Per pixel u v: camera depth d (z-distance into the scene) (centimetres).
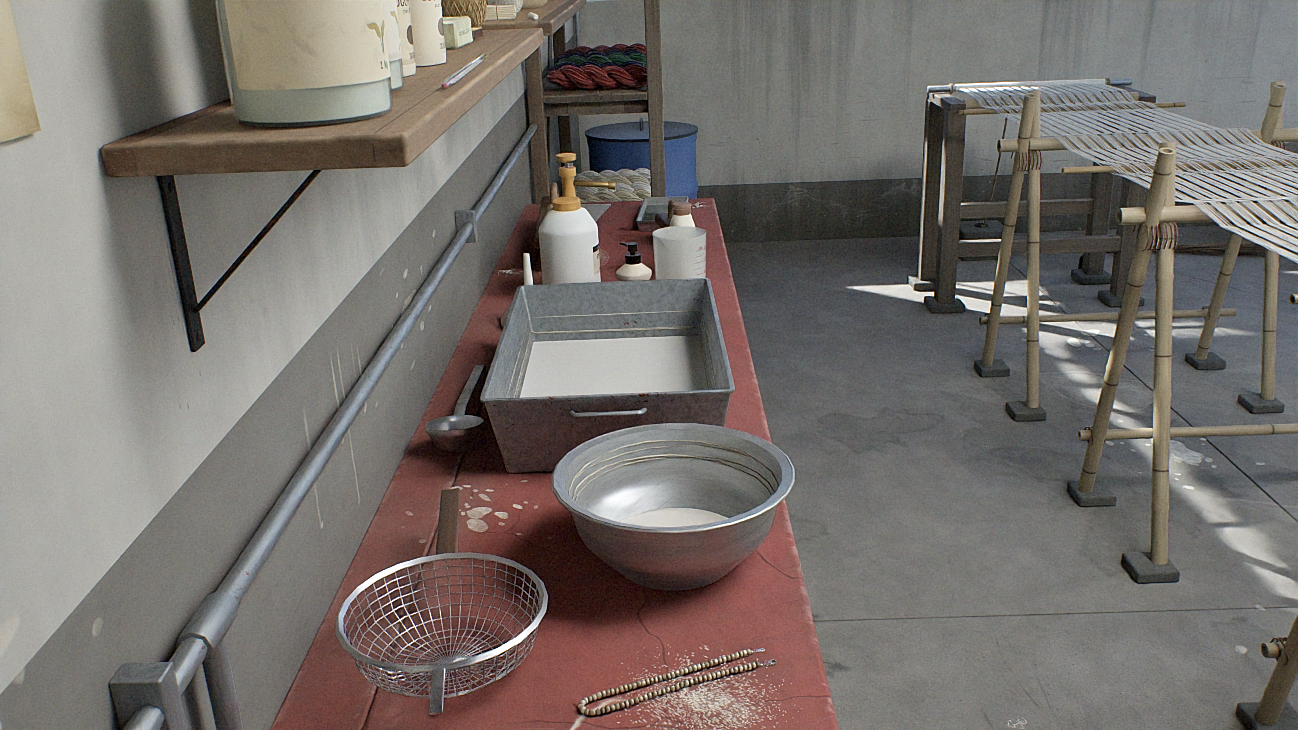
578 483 135.9
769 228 567.9
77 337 75.6
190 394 93.1
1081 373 386.5
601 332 204.6
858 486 313.6
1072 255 525.3
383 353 146.2
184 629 87.2
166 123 88.1
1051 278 492.2
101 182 79.5
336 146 78.8
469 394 177.8
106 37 81.0
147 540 84.7
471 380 186.0
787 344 425.2
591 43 536.1
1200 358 386.3
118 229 81.8
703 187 560.6
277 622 111.7
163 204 88.9
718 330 175.6
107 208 80.3
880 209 564.2
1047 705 222.4
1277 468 314.3
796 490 312.8
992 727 216.9
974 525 290.6
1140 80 541.2
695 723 106.7
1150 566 263.4
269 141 78.8
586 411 153.7
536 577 118.5
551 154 407.2
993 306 374.3
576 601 127.3
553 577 132.4
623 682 113.1
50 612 71.2
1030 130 338.6
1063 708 221.3
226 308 101.4
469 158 232.6
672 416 154.4
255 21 80.1
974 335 426.8
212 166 79.4
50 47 73.4
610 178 413.8
